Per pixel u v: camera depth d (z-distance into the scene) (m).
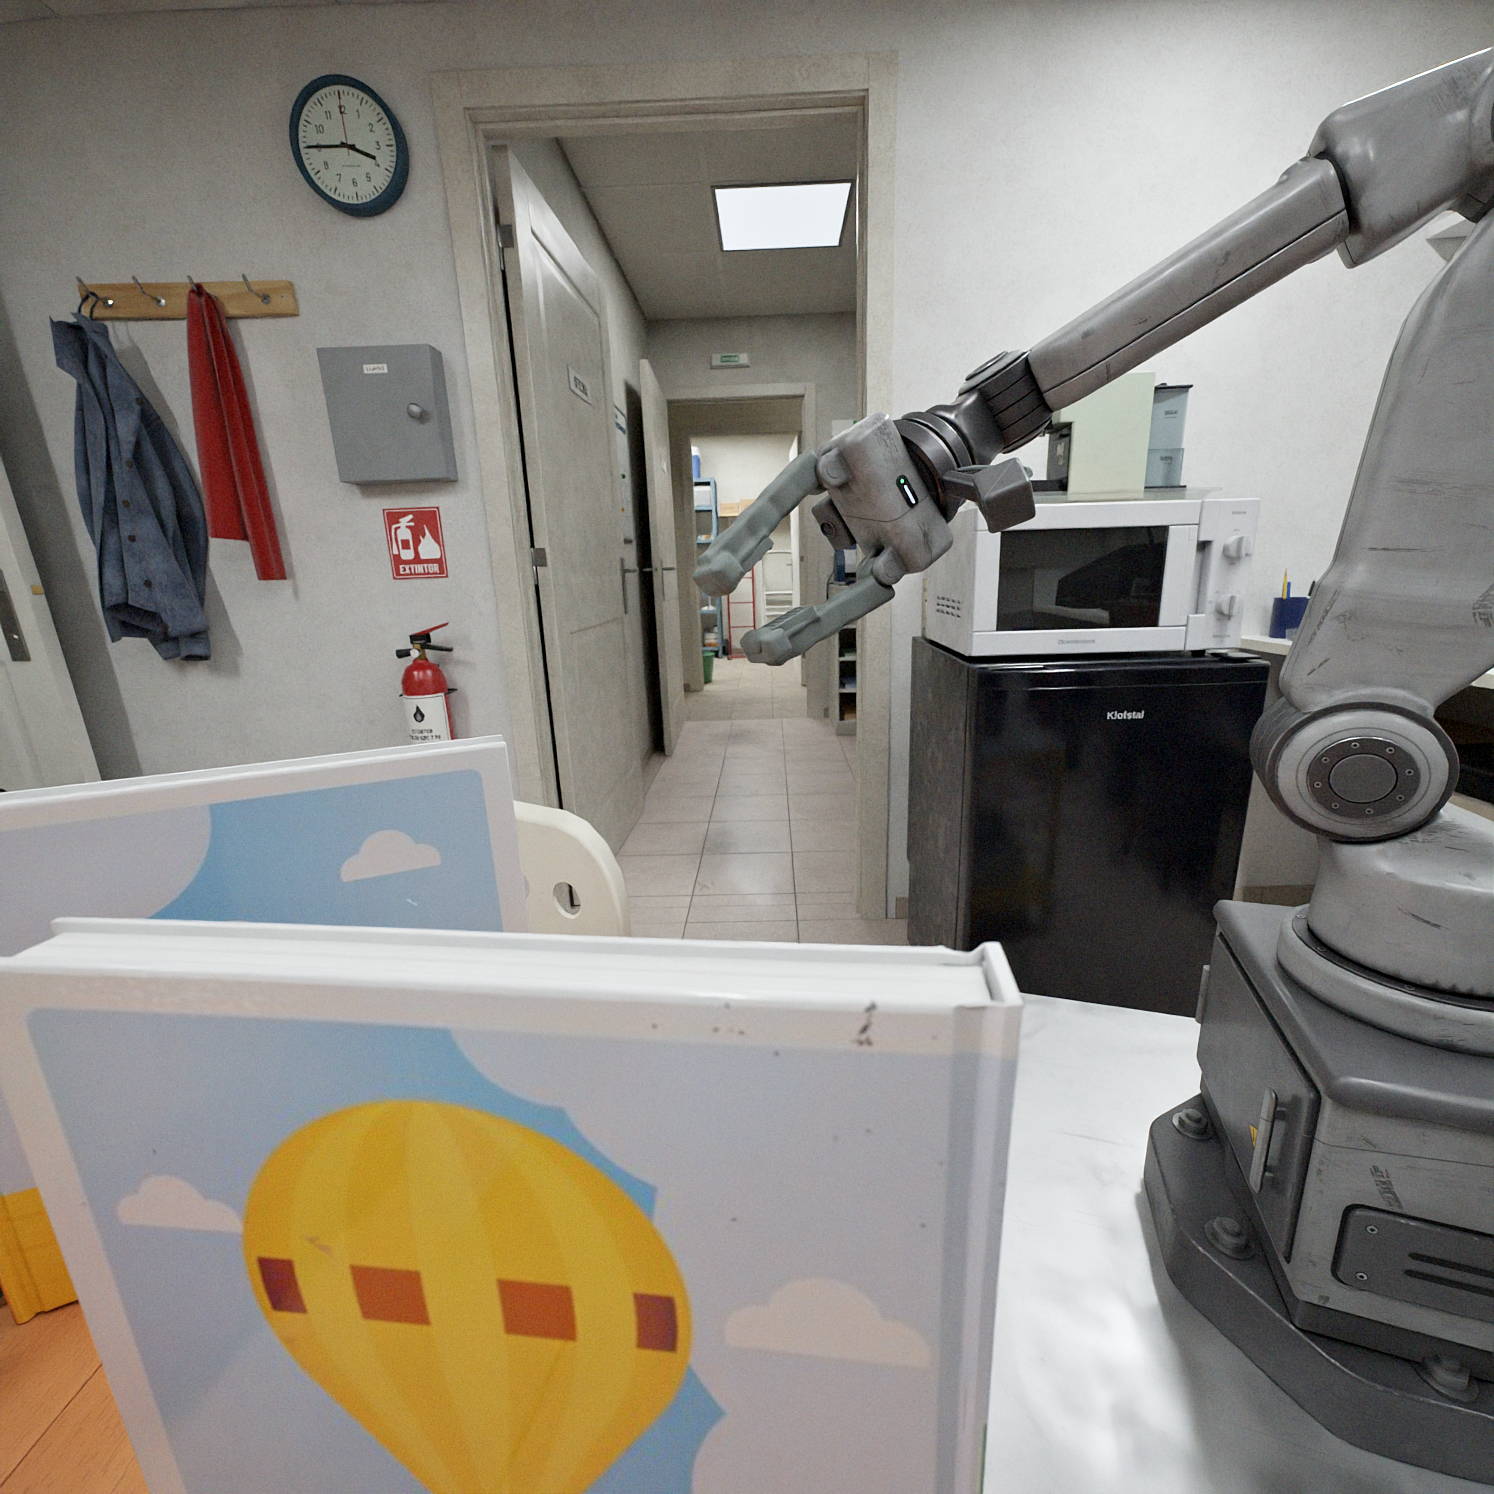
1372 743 0.353
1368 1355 0.373
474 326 1.660
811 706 4.736
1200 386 1.680
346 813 0.292
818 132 2.404
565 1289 0.147
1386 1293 0.355
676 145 2.450
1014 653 1.227
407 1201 0.146
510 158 1.683
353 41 1.533
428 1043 0.134
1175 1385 0.399
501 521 1.775
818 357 4.193
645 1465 0.158
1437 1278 0.345
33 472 1.772
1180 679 1.146
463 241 1.615
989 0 1.497
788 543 8.025
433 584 1.828
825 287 3.742
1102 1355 0.414
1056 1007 0.735
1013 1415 0.387
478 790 0.313
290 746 1.949
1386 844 0.370
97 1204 0.158
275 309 1.650
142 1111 0.149
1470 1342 0.351
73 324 1.591
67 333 1.593
